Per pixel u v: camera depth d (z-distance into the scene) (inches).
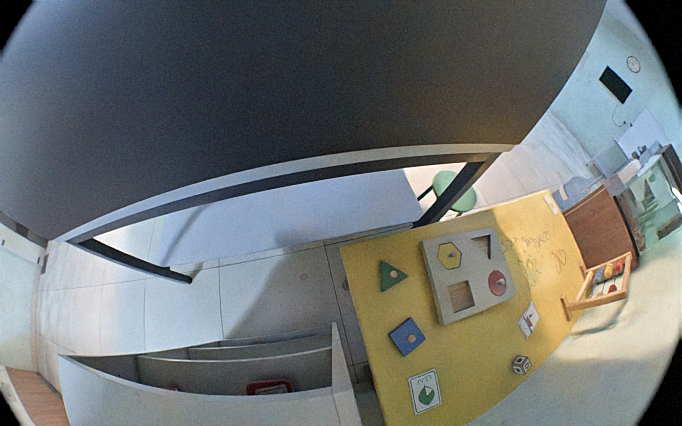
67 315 24.22
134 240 38.10
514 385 8.91
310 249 37.10
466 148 11.54
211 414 3.98
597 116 44.53
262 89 5.97
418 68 5.98
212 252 27.37
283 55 4.99
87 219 8.14
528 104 7.35
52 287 27.01
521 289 13.13
